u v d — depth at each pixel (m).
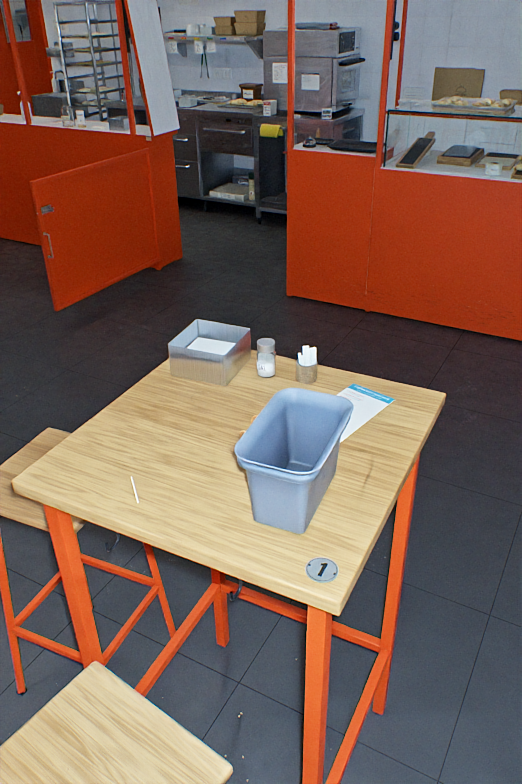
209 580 2.288
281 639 2.075
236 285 4.585
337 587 0.904
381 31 5.189
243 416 1.272
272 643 2.062
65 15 6.519
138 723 1.055
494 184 3.446
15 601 2.223
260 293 4.456
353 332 3.925
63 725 1.055
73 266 4.086
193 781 0.976
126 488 1.092
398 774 1.712
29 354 3.754
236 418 1.266
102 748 1.021
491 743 1.778
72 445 1.199
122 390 3.395
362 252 3.994
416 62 5.171
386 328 3.964
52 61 6.854
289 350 3.742
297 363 1.362
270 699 1.899
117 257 4.409
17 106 7.880
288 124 3.844
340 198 3.900
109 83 6.641
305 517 0.969
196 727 1.831
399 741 1.787
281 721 1.842
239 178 6.245
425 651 2.028
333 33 4.866
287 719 1.846
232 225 5.767
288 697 1.904
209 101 5.978
